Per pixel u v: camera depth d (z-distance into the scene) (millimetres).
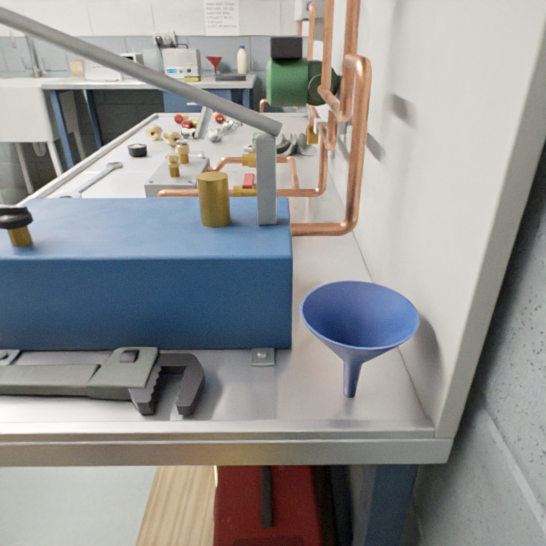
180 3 2894
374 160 530
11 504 1164
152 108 3230
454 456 366
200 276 387
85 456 342
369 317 365
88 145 3365
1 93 2606
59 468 1260
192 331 418
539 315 246
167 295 397
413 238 381
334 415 357
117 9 2910
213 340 424
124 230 427
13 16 348
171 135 1184
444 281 311
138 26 2961
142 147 1099
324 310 362
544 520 247
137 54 2720
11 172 3469
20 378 374
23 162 3261
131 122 3280
